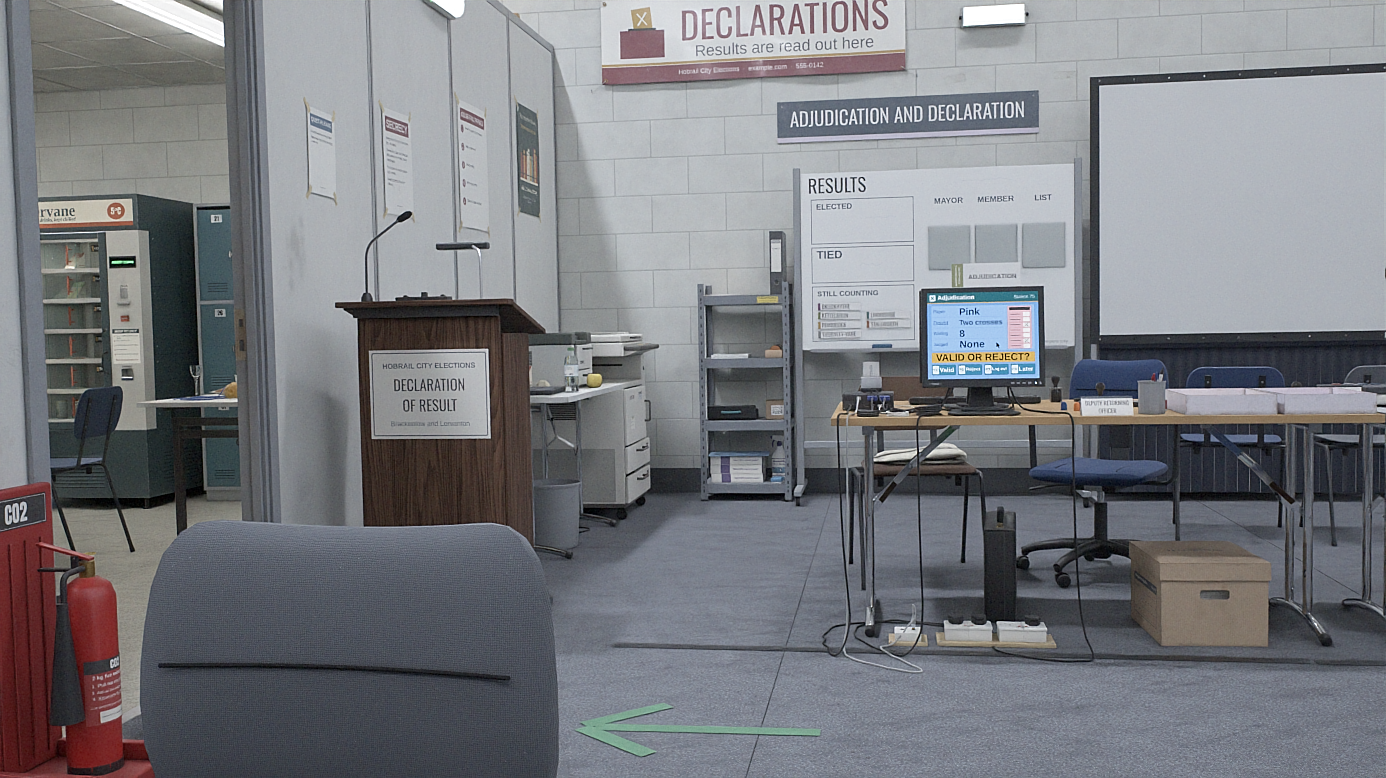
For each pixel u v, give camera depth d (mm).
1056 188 6776
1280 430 6656
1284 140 6568
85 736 2748
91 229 7146
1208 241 6654
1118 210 6716
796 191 6987
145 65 7281
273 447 3987
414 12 5277
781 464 7251
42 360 2900
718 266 7404
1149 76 6656
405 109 5166
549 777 1065
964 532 5126
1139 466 4727
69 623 2698
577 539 5732
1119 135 6695
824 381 7344
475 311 4089
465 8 5923
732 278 7395
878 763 2845
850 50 7198
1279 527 5887
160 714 1120
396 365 4172
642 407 6816
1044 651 3774
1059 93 7051
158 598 1127
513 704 1056
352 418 4621
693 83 7368
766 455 7119
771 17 7259
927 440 7270
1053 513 6438
